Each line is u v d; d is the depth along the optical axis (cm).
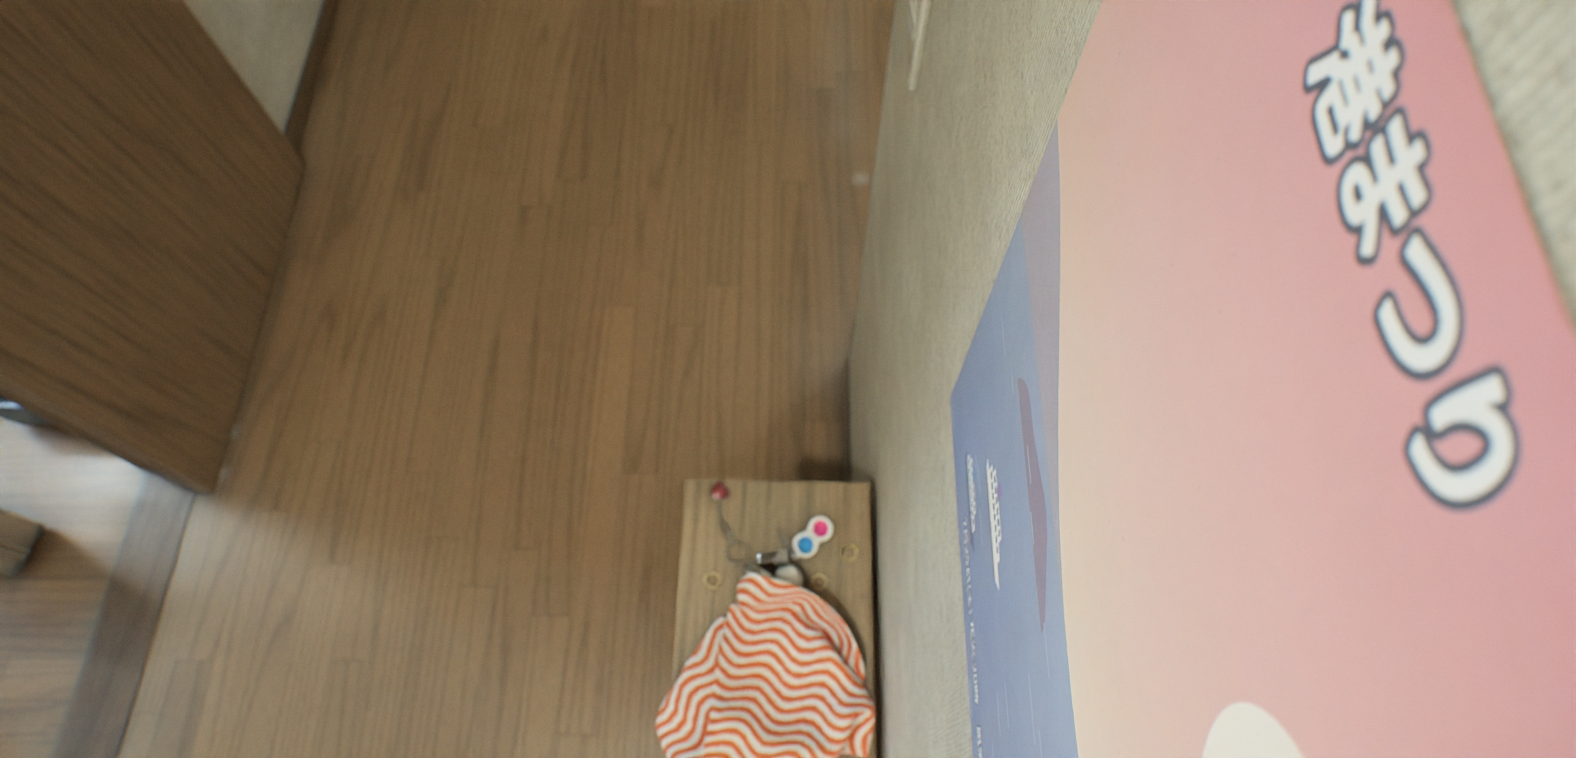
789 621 121.4
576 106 238.4
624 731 175.7
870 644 121.0
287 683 180.6
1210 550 25.8
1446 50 16.7
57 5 153.6
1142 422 31.1
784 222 222.3
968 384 62.4
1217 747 25.2
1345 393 19.6
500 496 195.5
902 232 102.9
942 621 72.6
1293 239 21.7
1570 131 14.2
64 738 177.1
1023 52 48.5
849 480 189.0
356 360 209.5
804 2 251.7
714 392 204.3
